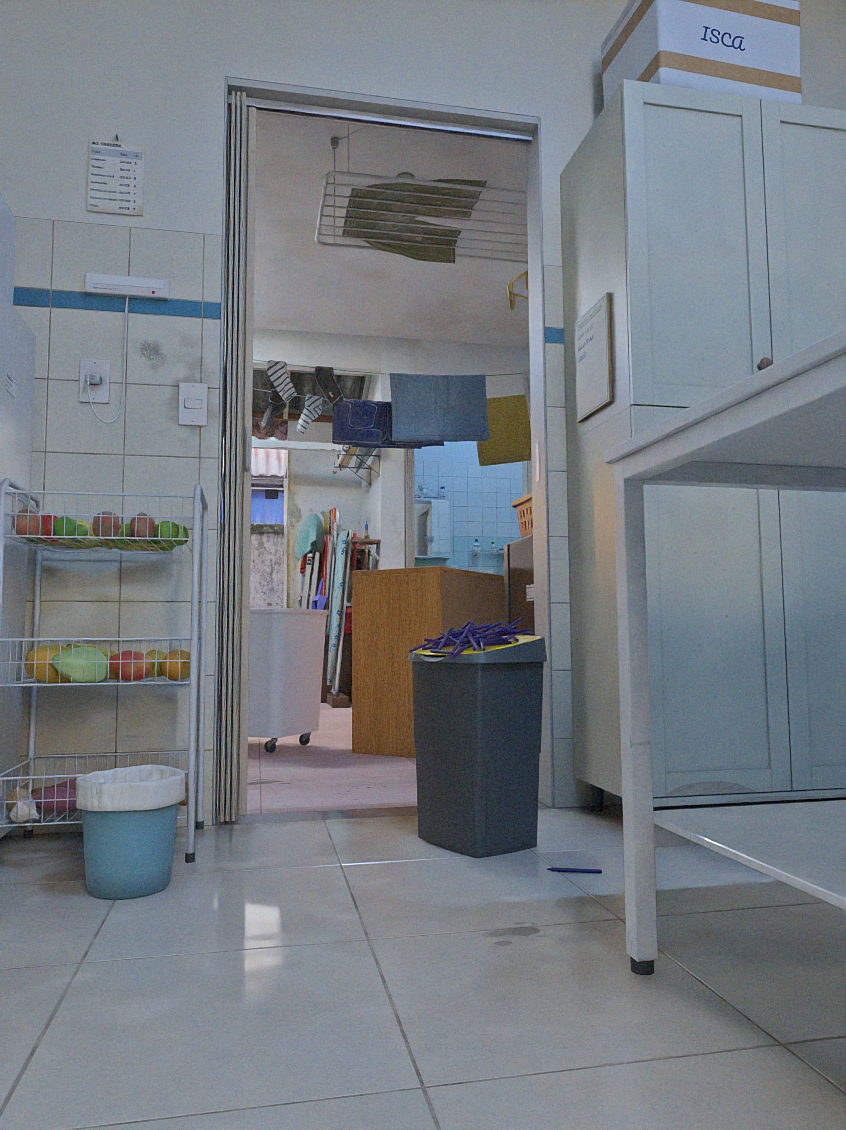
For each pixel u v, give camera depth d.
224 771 2.164
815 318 2.156
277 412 4.301
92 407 2.107
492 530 8.082
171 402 2.228
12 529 1.940
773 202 2.153
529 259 2.601
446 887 1.612
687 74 2.172
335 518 6.494
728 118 2.157
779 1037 1.004
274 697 3.480
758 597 2.049
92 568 2.149
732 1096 0.876
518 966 1.224
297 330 5.900
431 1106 0.862
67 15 2.268
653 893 1.203
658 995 1.123
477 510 8.069
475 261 4.831
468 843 1.836
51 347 2.177
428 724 1.967
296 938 1.343
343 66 2.420
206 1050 0.980
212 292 2.278
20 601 2.014
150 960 1.254
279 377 3.936
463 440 4.115
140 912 1.475
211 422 2.245
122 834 1.544
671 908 1.480
